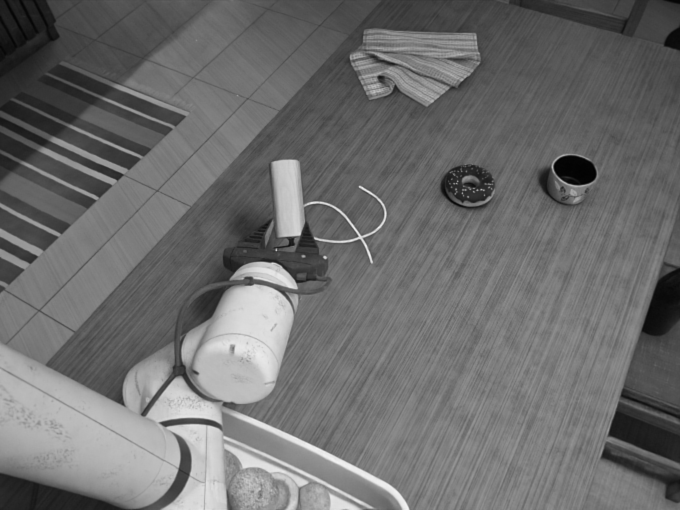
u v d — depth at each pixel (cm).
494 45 150.5
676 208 118.2
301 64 269.2
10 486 90.6
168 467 58.7
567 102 137.3
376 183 124.4
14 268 207.1
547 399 96.1
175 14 295.1
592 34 151.9
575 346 101.4
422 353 101.5
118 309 108.4
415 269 111.5
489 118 134.9
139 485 55.8
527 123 133.6
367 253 114.0
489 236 115.5
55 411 45.0
